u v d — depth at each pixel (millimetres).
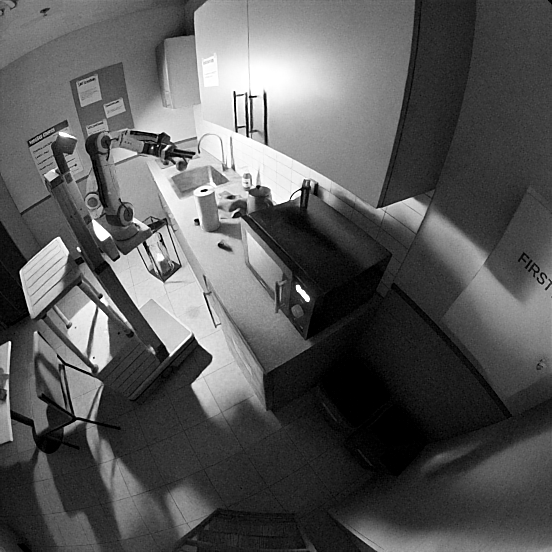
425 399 980
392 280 935
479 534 192
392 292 972
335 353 1215
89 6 496
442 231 648
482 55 236
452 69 278
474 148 427
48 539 539
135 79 1512
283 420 1494
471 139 421
